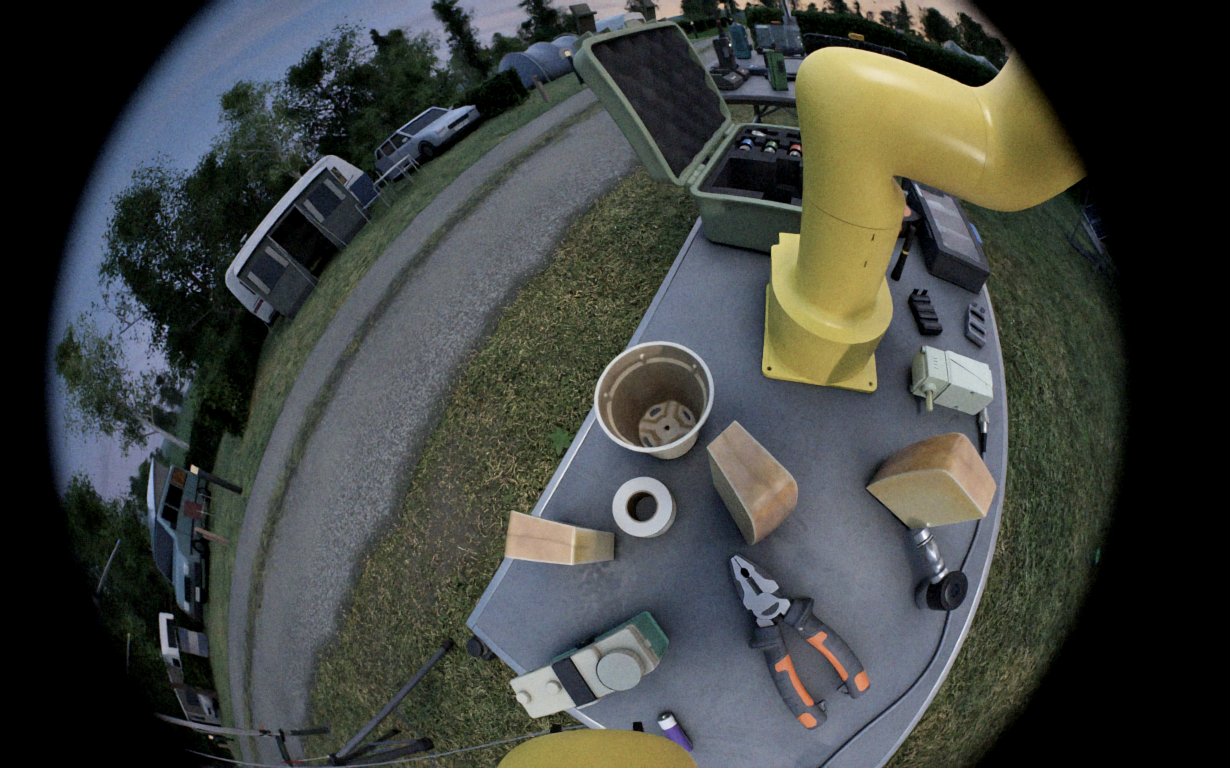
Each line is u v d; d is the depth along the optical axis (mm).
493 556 937
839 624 158
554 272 1505
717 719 155
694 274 388
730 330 331
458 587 922
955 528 135
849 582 173
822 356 228
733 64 444
